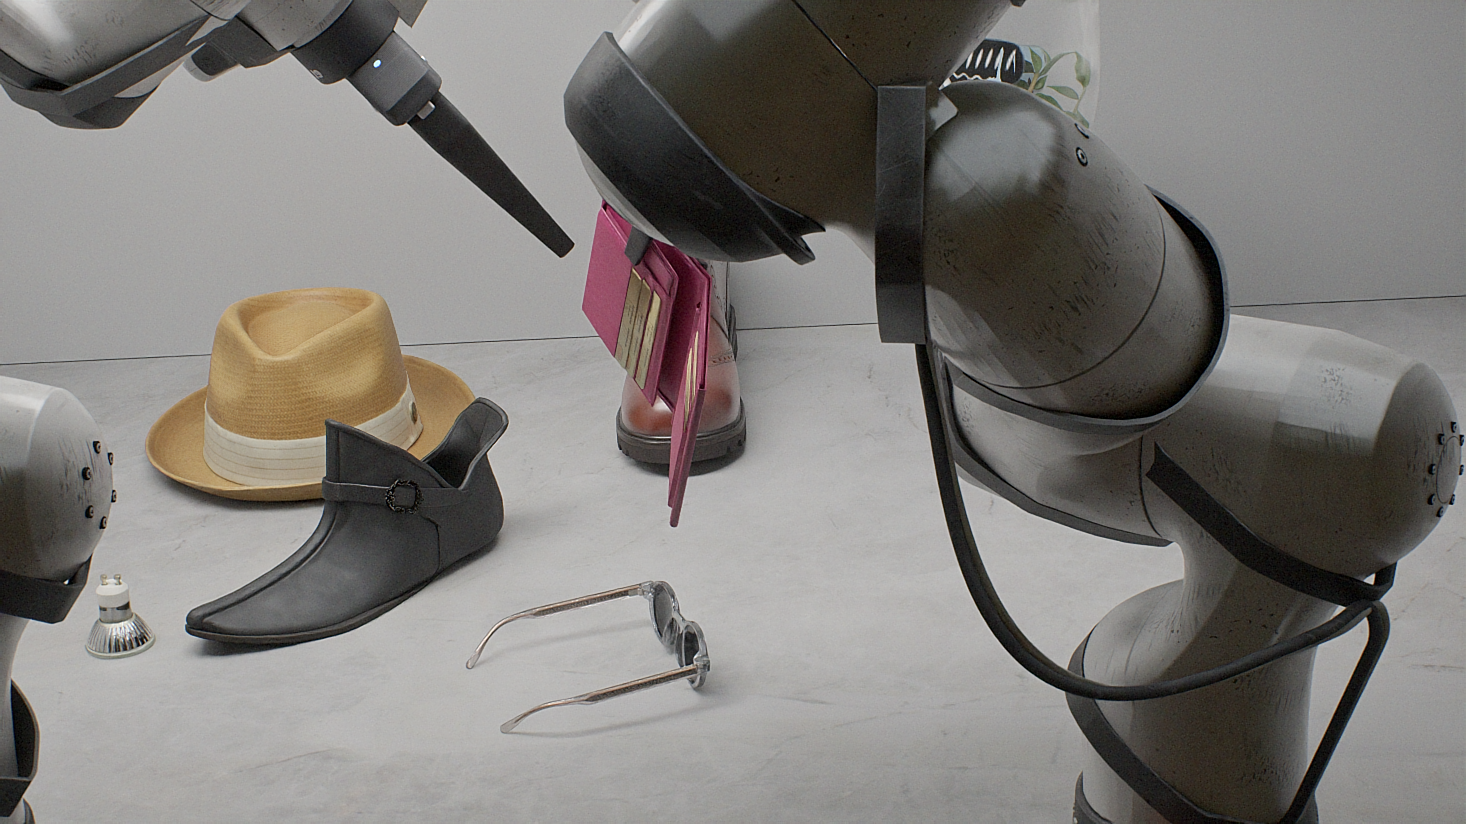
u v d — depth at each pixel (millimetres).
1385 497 1385
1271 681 1468
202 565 2324
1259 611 1436
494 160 1788
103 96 1646
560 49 2622
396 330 2723
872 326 2698
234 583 2290
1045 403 1312
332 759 2027
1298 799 1490
